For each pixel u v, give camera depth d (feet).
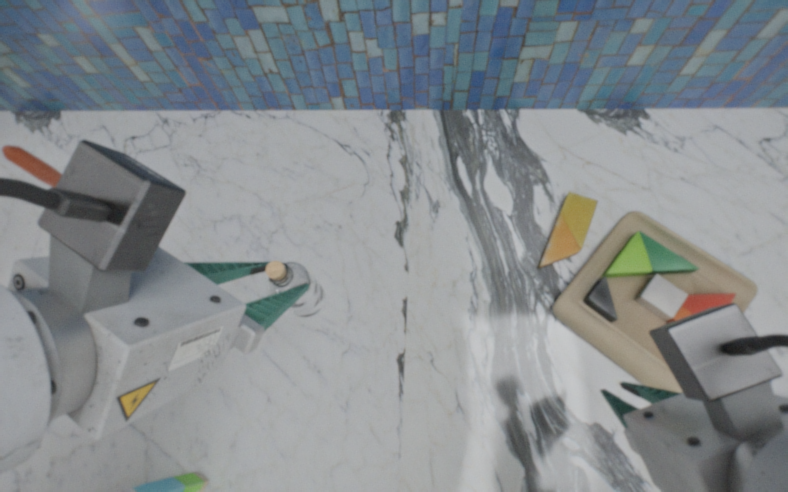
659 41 1.706
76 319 0.558
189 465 1.604
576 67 1.859
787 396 1.528
